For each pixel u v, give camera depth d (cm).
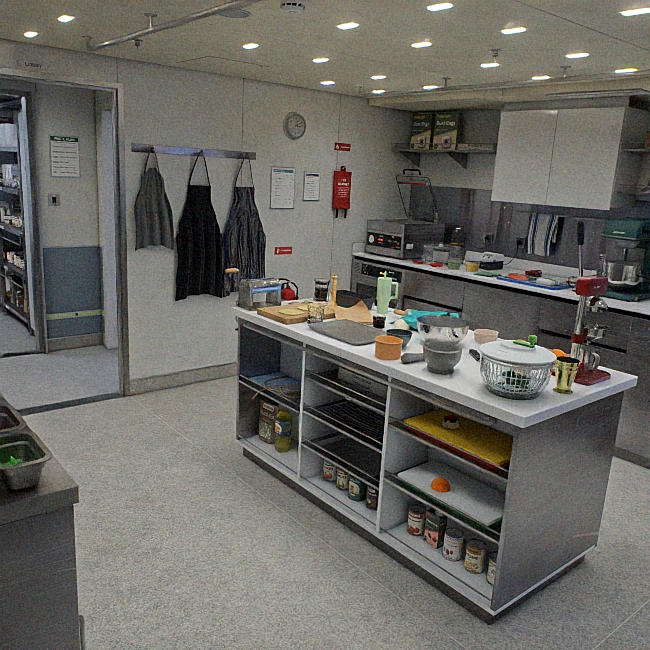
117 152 392.5
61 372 469.6
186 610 226.6
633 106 408.5
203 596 234.5
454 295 455.2
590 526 259.4
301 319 305.6
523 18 235.3
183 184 422.9
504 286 425.7
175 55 358.9
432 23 250.8
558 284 414.7
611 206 395.4
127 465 332.0
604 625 231.2
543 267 469.8
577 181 408.2
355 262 533.5
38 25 297.7
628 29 242.7
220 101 426.9
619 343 365.3
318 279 355.8
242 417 347.2
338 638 217.2
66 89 482.9
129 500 297.9
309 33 281.7
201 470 331.1
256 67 383.9
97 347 537.0
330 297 372.3
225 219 449.4
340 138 500.3
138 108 392.4
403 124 541.1
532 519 224.6
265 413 346.3
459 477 255.6
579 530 253.1
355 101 501.8
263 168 460.4
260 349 344.9
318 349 282.7
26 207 524.7
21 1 253.0
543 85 391.3
